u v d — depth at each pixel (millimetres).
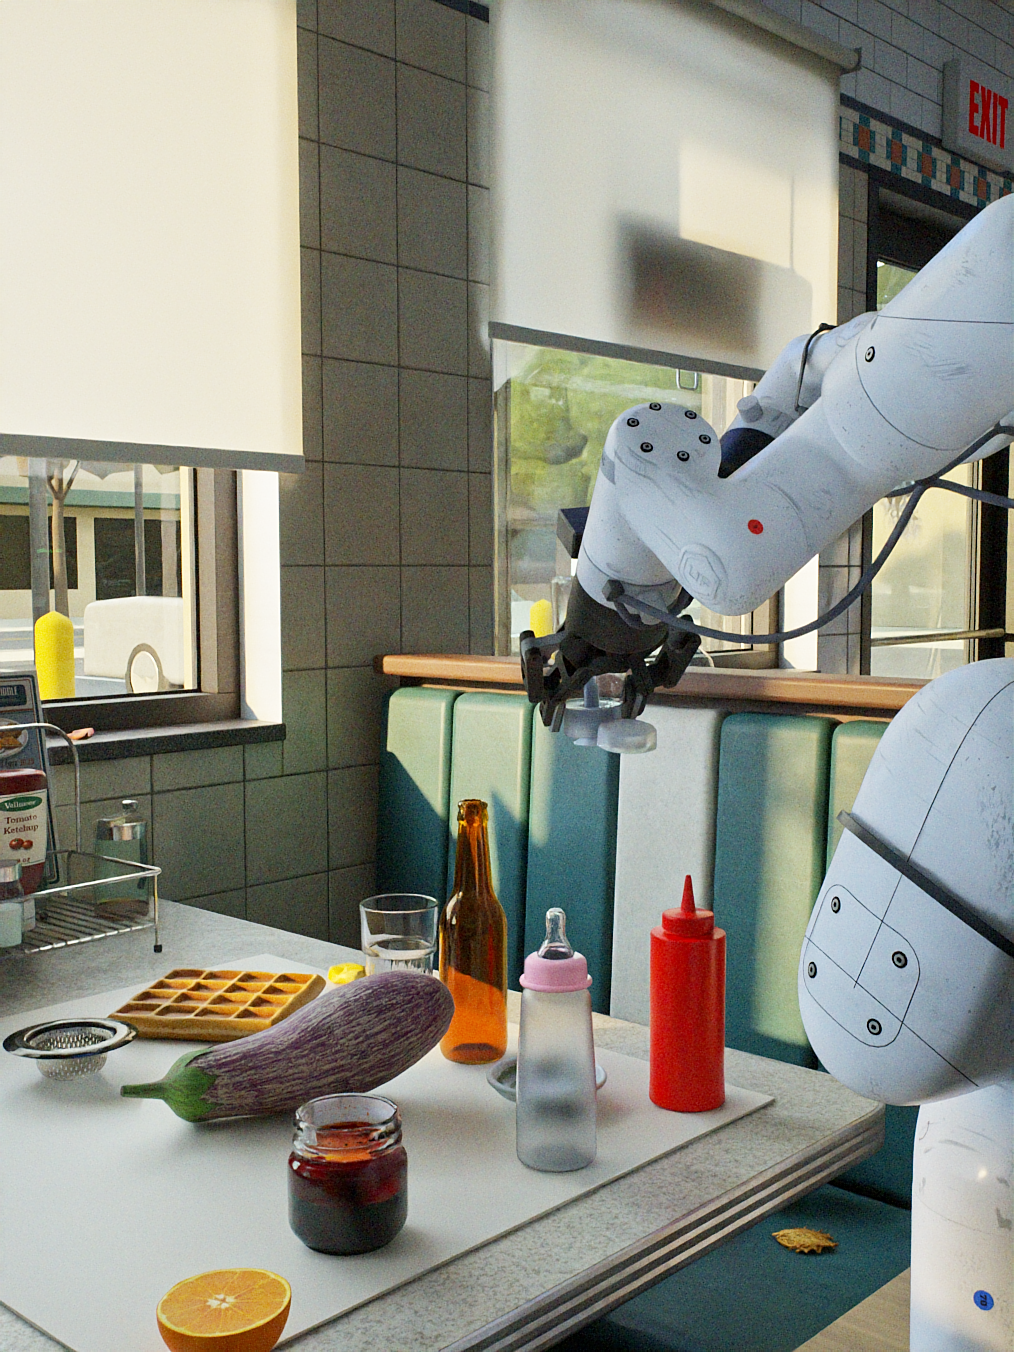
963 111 3525
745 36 2882
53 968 1571
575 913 1957
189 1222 951
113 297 1877
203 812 2045
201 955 1622
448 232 2341
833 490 913
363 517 2237
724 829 1796
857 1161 1128
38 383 1806
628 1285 919
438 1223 948
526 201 2440
